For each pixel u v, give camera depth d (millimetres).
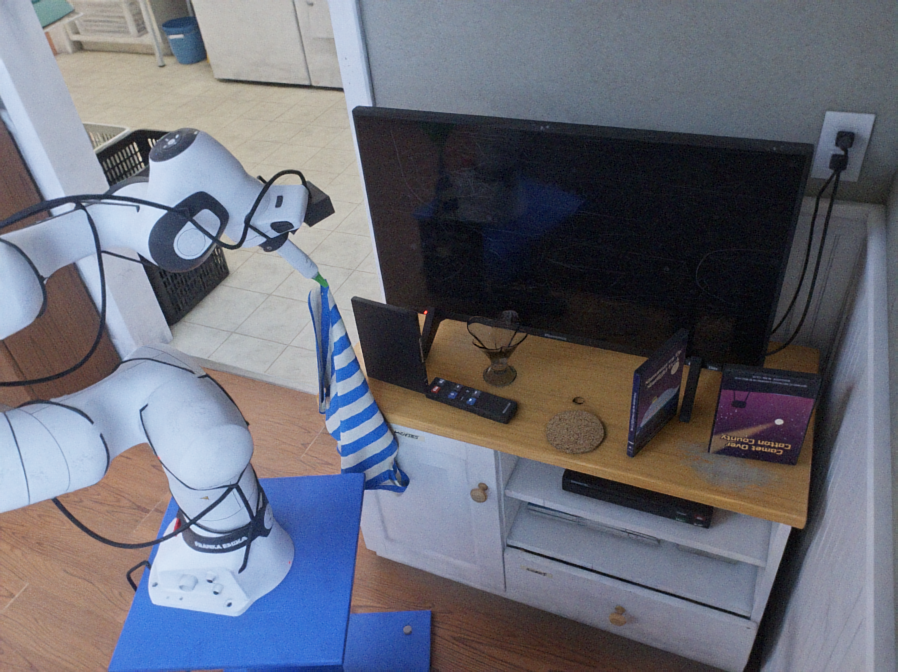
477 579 1631
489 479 1387
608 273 1258
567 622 1637
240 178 984
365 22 1391
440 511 1524
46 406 849
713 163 1068
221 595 1118
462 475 1426
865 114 1145
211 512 1007
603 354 1441
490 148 1200
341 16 1386
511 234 1288
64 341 2259
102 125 2674
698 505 1313
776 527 1219
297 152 3673
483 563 1580
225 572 1075
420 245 1387
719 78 1202
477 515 1477
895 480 781
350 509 1234
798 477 1174
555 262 1287
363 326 1362
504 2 1265
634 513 1365
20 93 1899
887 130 1151
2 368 2141
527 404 1355
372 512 1633
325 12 3931
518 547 1641
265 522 1085
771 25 1125
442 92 1417
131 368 938
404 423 1365
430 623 1653
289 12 4063
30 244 894
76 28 5288
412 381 1391
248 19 4196
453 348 1496
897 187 1135
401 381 1408
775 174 1043
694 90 1229
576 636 1610
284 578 1143
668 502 1324
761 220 1092
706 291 1203
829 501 1135
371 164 1316
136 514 1985
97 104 4463
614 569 1448
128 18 4995
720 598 1381
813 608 1084
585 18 1228
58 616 1766
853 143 1175
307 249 2954
